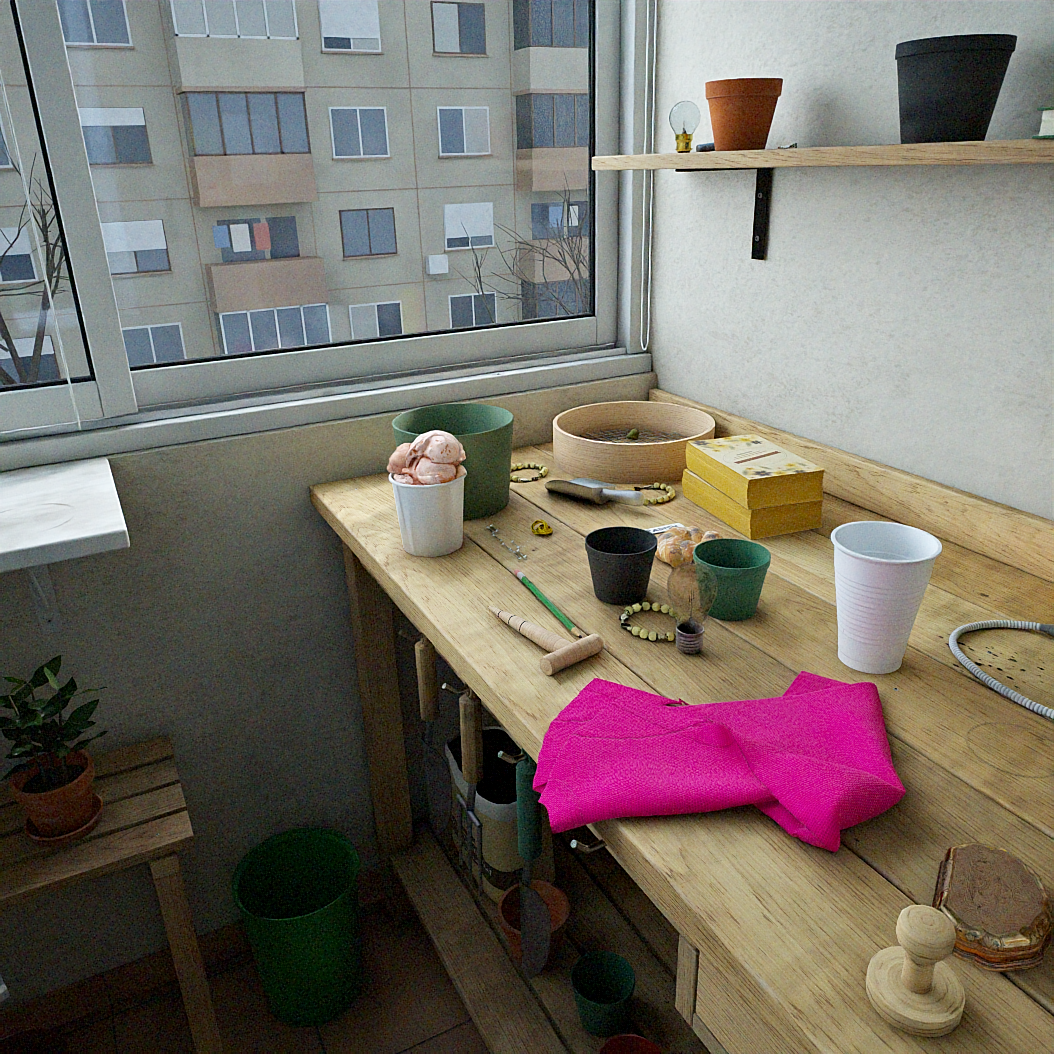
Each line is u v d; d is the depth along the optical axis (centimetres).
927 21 100.6
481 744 97.4
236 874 143.8
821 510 114.6
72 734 114.3
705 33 132.7
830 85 114.4
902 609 79.0
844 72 112.0
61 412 120.8
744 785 65.8
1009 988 51.1
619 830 64.7
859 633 81.4
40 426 124.7
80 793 115.3
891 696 79.1
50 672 114.4
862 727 71.9
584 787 67.8
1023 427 100.3
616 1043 115.0
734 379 142.8
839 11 110.8
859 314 117.7
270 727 148.3
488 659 87.1
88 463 120.6
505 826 139.1
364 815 163.4
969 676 81.9
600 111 147.2
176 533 130.4
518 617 91.7
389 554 111.5
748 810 65.8
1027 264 96.0
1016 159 77.3
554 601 98.2
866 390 119.3
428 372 149.4
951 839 62.4
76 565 125.3
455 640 90.8
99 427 124.7
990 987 51.2
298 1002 142.8
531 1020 126.3
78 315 118.5
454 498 108.6
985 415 104.2
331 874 154.3
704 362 148.7
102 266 117.3
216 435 129.9
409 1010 148.2
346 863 150.8
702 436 134.6
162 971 153.2
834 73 113.4
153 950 151.9
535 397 151.2
